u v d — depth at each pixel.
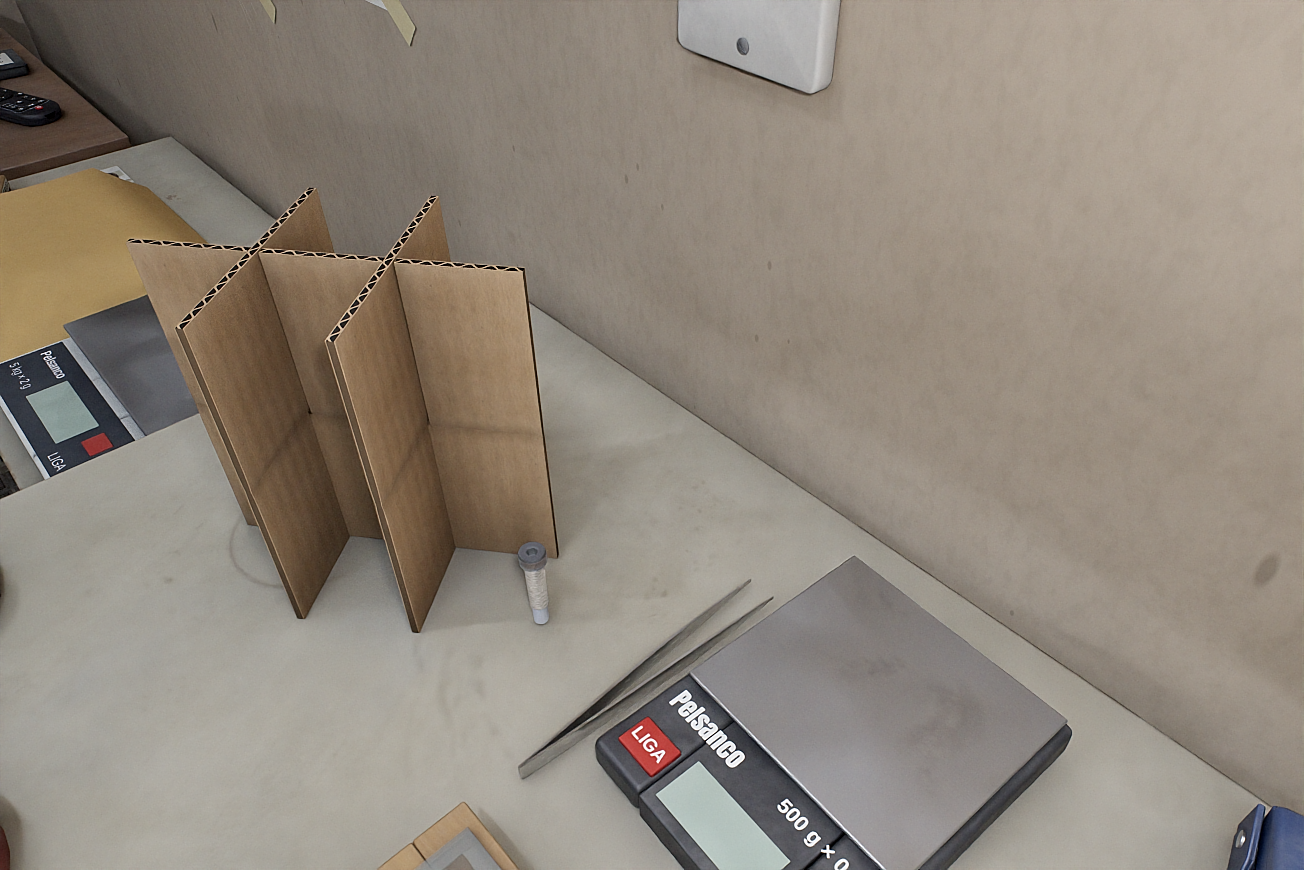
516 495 0.392
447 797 0.332
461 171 0.598
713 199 0.427
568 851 0.317
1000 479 0.373
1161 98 0.265
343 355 0.296
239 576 0.410
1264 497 0.295
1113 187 0.286
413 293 0.332
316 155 0.775
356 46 0.630
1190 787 0.332
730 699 0.335
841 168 0.363
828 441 0.443
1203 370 0.291
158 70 1.011
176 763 0.343
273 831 0.323
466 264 0.324
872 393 0.406
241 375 0.329
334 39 0.651
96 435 0.605
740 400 0.481
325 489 0.398
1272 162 0.252
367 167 0.708
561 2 0.446
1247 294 0.271
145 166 0.975
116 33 1.070
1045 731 0.324
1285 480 0.288
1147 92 0.267
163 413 0.603
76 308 0.730
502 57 0.505
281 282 0.338
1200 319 0.285
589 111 0.468
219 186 0.939
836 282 0.392
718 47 0.369
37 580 0.410
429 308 0.335
